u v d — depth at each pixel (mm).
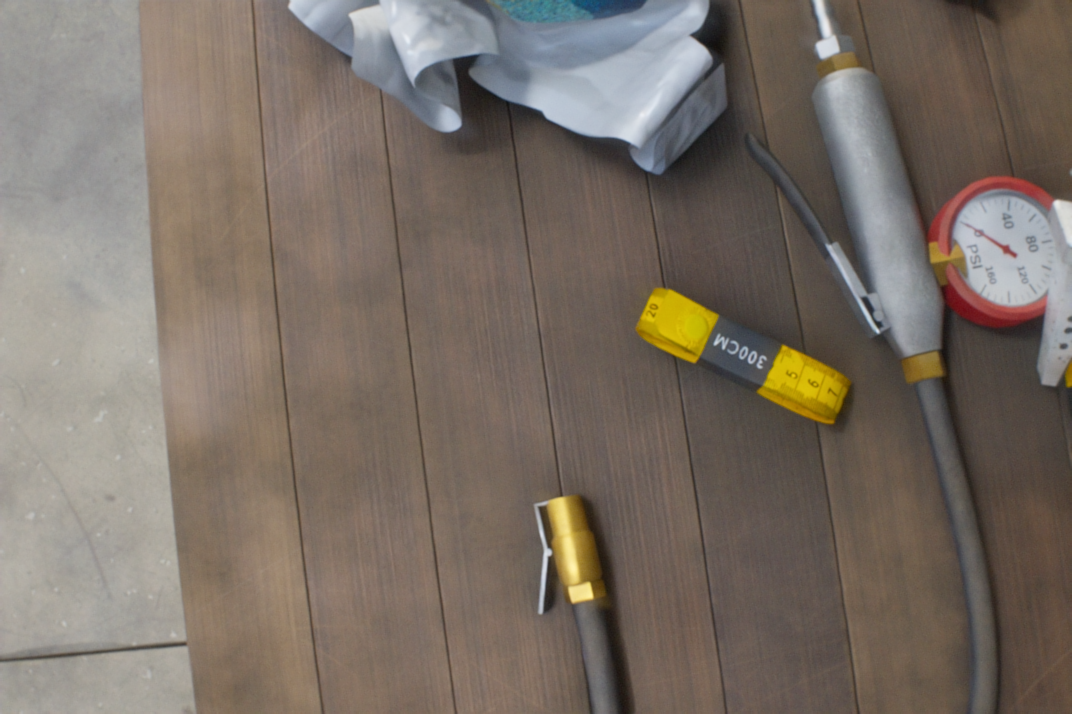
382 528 541
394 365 552
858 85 534
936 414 524
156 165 570
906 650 527
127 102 1527
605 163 565
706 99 537
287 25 579
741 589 533
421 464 545
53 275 1493
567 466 544
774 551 536
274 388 552
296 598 537
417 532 540
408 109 571
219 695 531
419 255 560
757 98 568
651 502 540
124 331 1479
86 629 1423
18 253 1499
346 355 553
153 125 573
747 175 563
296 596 537
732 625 531
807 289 554
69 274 1493
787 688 526
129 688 1412
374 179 566
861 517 537
